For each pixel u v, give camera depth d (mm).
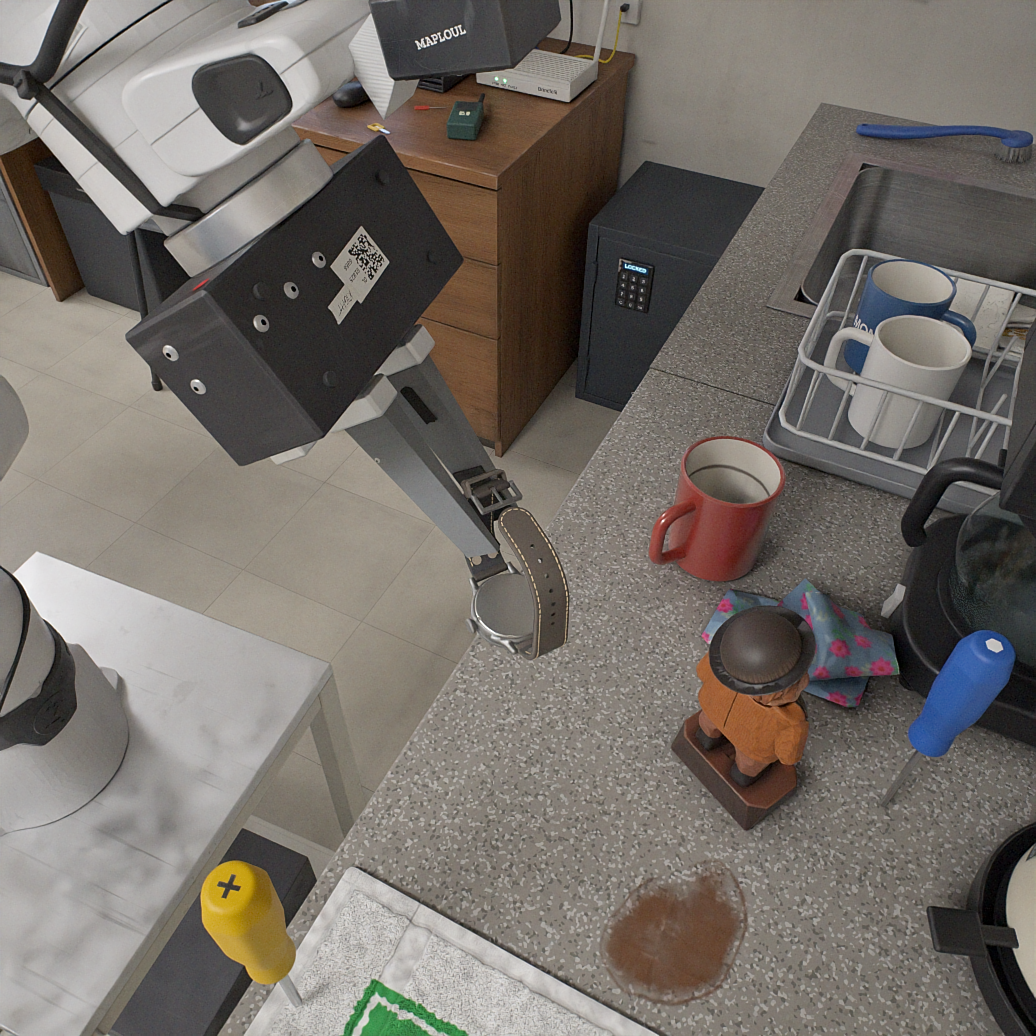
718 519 682
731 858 579
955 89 1822
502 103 1832
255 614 1830
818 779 619
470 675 672
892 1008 519
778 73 1953
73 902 719
